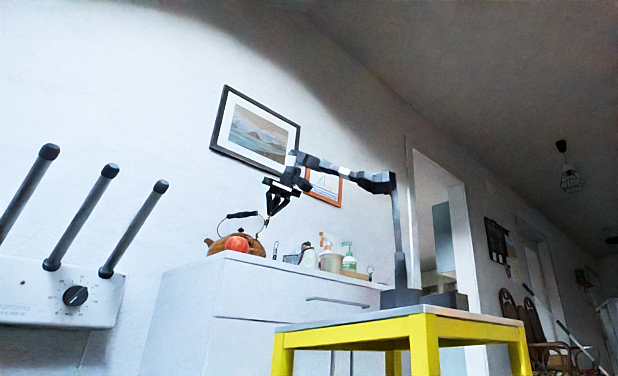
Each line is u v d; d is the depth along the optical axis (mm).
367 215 2187
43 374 943
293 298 1140
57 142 1114
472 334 831
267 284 1084
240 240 1095
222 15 1777
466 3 2255
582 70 2803
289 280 1149
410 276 2341
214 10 1748
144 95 1364
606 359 5815
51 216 1050
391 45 2525
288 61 2051
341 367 1204
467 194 3413
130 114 1305
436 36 2470
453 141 3590
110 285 1040
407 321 738
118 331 1091
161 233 1266
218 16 1756
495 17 2353
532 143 3695
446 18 2346
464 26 2406
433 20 2356
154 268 1216
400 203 2509
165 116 1403
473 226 3348
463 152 3709
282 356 935
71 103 1174
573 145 3756
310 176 1895
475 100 3073
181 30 1573
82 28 1267
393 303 990
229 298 983
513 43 2546
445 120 3305
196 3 1678
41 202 1043
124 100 1303
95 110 1221
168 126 1400
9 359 905
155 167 1317
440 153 3268
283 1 2083
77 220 933
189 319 1010
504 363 3001
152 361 1050
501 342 1039
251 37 1884
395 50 2565
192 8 1652
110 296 1032
